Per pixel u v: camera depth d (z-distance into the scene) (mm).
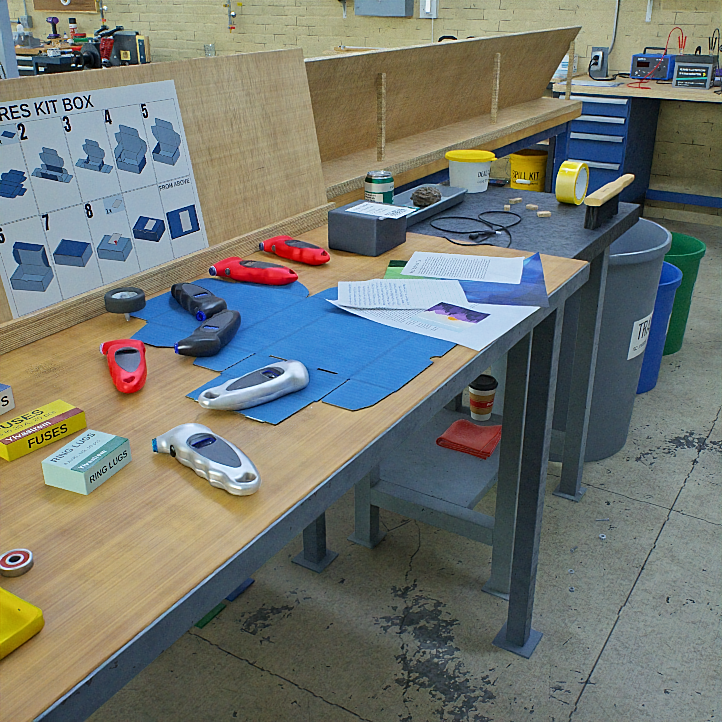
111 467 879
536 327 1584
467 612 1996
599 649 1884
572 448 2379
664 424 2842
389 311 1313
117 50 6399
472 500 2112
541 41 3071
